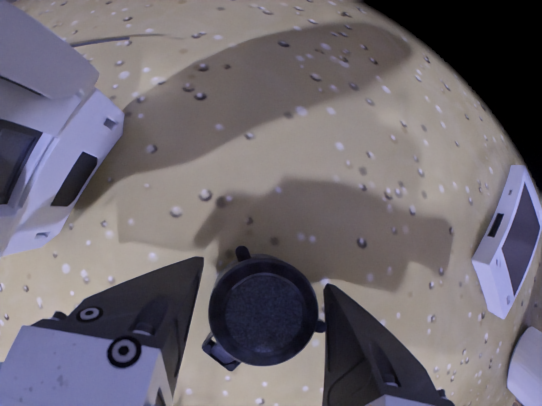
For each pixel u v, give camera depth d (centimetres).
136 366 5.3
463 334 7.7
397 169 5.7
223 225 9.8
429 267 7.3
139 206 10.1
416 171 5.2
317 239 8.9
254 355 9.8
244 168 8.3
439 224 6.0
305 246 9.3
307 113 5.9
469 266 5.9
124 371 5.3
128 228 10.8
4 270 13.4
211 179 8.9
